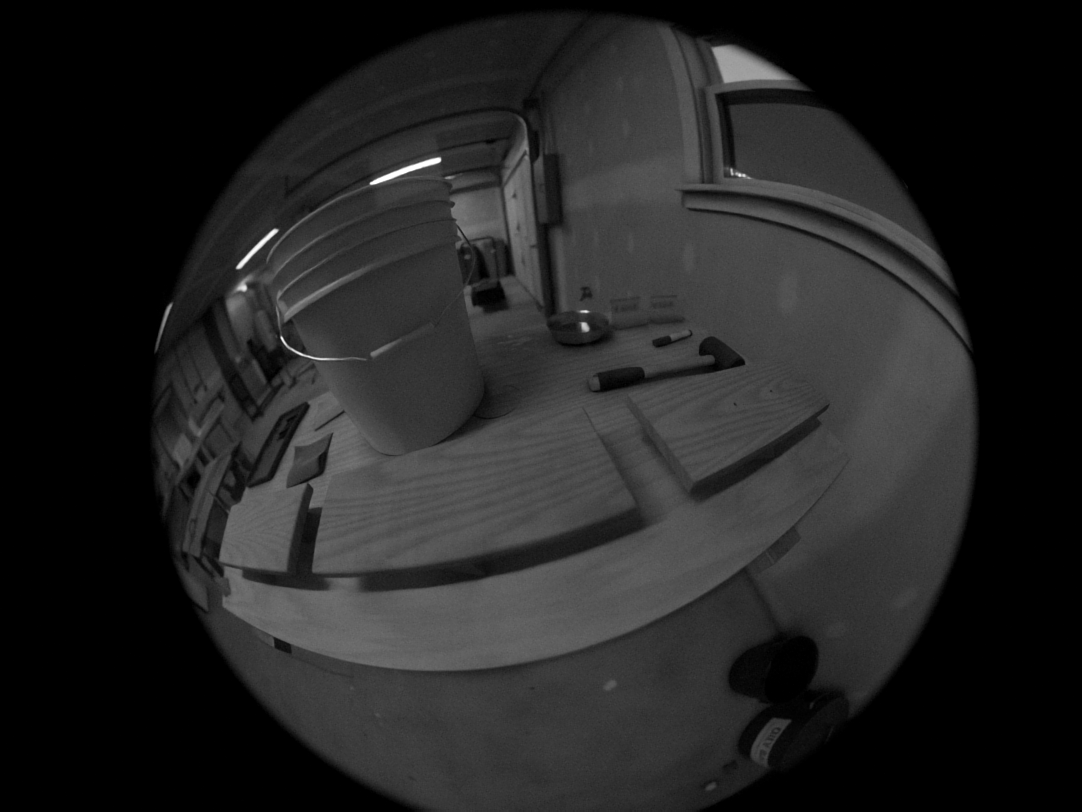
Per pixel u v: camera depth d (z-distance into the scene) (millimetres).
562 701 500
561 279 2154
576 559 242
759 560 236
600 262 1342
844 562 319
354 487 235
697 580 208
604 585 219
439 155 2116
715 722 320
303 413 490
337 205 114
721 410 286
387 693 420
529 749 336
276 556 147
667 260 815
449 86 534
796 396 296
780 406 283
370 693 389
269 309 3004
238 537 139
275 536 167
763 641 515
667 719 390
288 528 181
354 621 169
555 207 1548
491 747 327
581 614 199
